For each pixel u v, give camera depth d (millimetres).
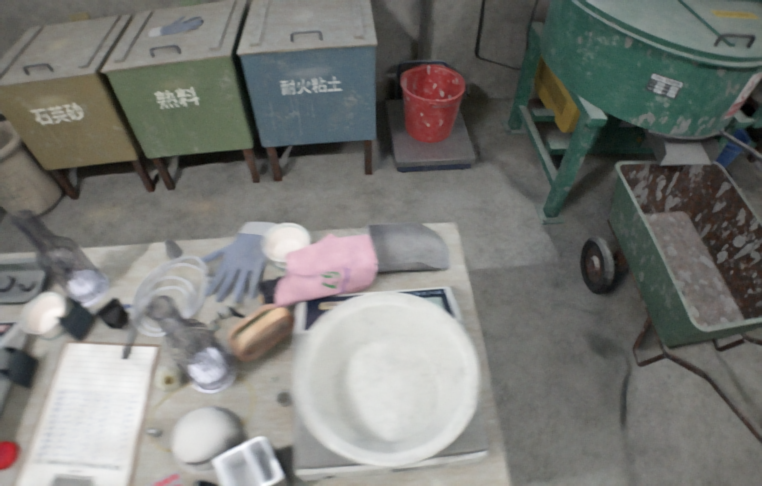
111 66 1582
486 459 728
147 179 2097
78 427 734
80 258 889
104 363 812
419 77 2197
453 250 989
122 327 842
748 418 1043
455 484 704
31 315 837
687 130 1500
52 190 2043
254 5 1851
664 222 1819
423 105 2021
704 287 1619
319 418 586
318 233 1014
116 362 815
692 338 1376
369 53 1677
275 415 772
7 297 864
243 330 844
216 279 921
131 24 1793
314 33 1682
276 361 834
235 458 666
